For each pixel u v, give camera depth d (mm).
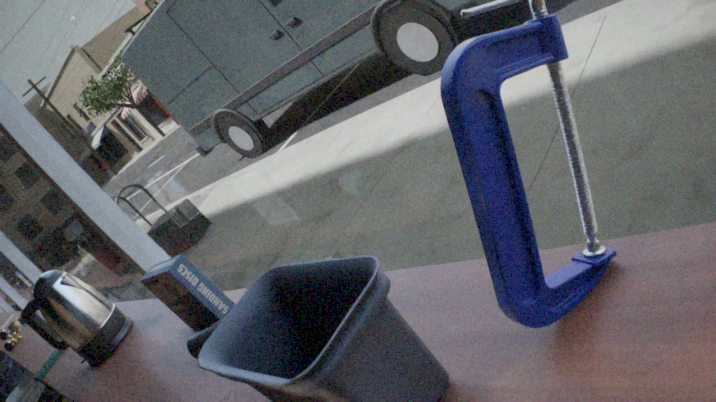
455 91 405
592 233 482
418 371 487
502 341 511
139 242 1414
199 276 973
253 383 474
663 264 447
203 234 6634
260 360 586
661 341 392
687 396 342
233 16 6254
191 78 7502
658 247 466
